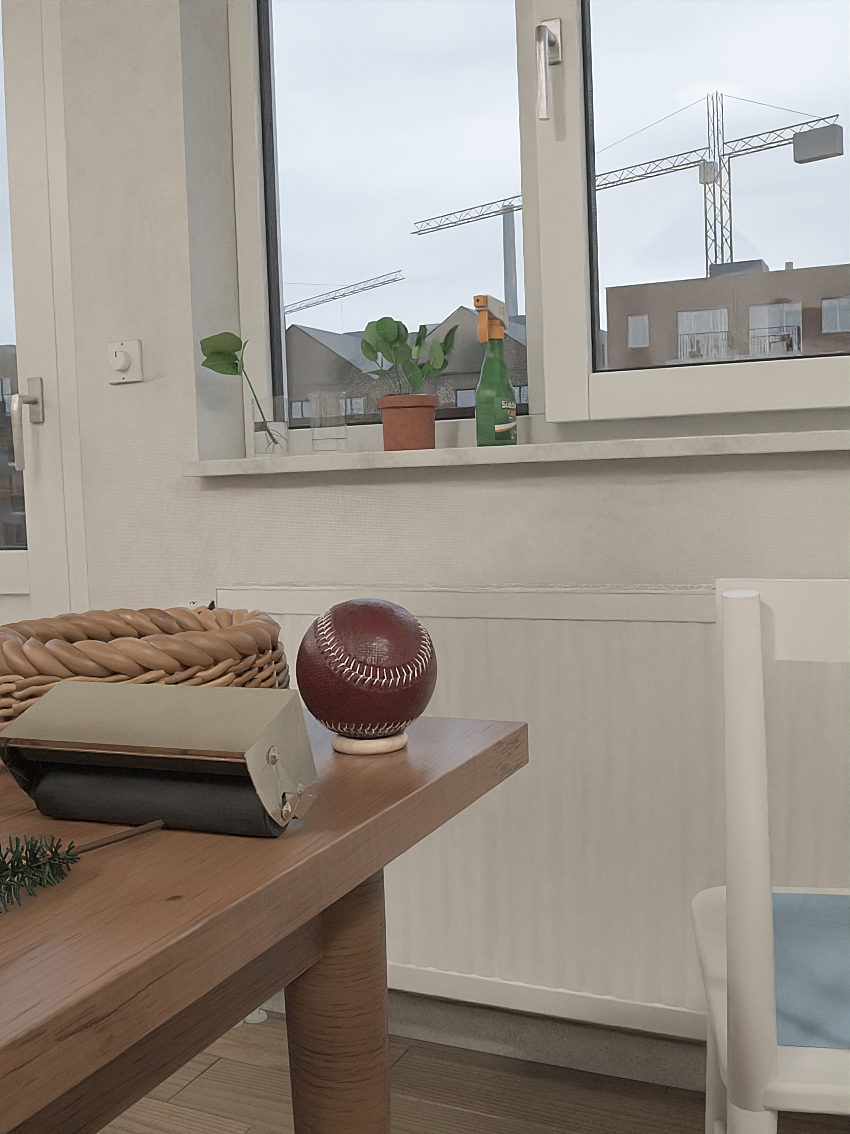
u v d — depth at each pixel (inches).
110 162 73.50
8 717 21.21
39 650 20.72
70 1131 15.89
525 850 60.68
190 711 17.61
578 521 62.26
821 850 54.16
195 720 17.31
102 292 74.66
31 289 77.48
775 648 28.69
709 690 55.92
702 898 44.10
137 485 74.78
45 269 76.81
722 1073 31.77
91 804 18.07
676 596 55.98
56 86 74.98
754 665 28.10
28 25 75.72
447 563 65.80
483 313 64.65
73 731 17.57
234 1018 19.70
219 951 14.30
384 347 66.91
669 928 57.67
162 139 71.62
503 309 66.44
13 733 17.80
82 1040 11.96
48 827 18.22
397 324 65.87
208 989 14.07
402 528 66.83
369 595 63.23
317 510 69.15
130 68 72.21
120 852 16.84
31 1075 11.27
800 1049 32.05
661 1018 58.17
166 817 17.62
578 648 58.61
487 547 64.66
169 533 74.01
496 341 65.76
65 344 76.46
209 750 16.42
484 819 61.54
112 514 75.88
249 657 22.01
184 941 13.63
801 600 28.28
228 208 75.43
